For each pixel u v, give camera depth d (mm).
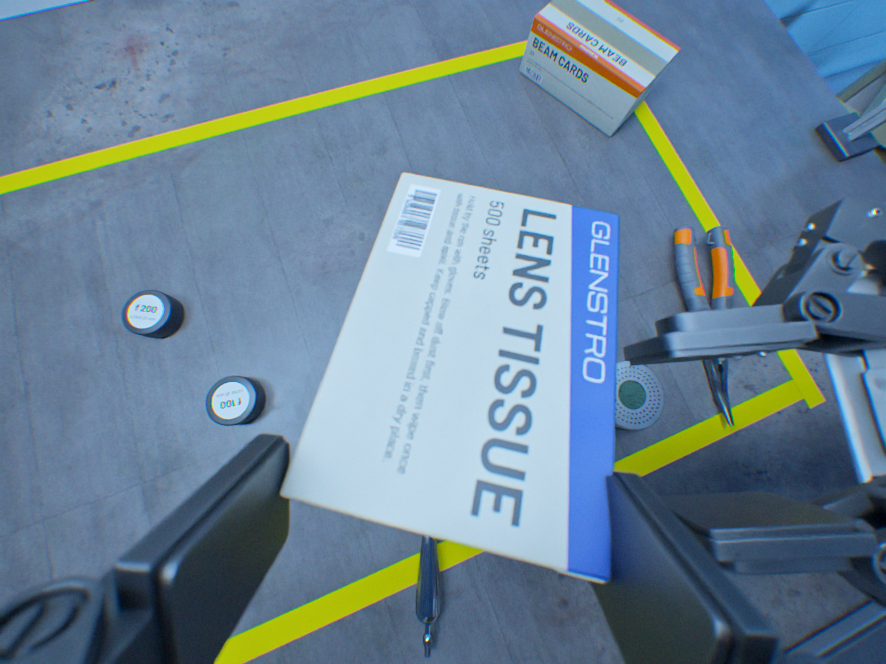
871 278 123
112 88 432
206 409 352
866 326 94
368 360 94
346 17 478
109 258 382
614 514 78
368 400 89
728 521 91
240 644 309
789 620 337
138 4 464
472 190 120
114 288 375
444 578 330
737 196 446
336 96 447
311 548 329
